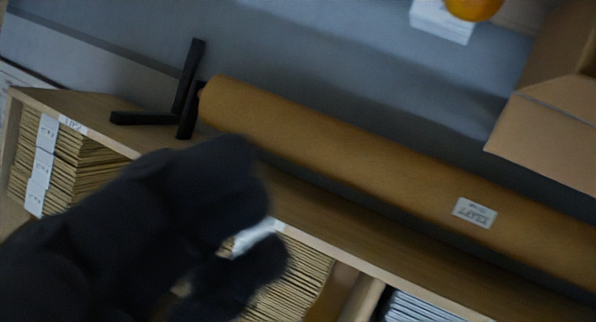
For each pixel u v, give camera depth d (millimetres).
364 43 696
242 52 765
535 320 467
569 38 364
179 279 86
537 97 501
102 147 638
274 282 95
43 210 622
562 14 411
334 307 762
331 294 760
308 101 740
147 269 80
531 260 525
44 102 586
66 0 877
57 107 588
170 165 75
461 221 538
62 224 61
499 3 406
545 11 475
